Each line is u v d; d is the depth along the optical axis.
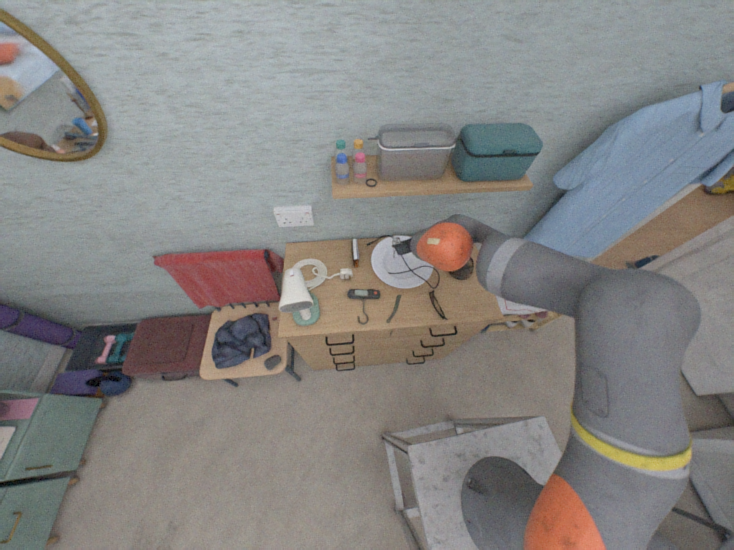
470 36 0.605
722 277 1.592
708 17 0.605
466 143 0.723
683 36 0.636
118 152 0.766
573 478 0.398
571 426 0.434
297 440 1.561
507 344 1.899
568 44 0.634
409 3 0.546
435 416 1.646
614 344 0.340
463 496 0.707
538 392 1.732
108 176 0.831
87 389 1.541
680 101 0.657
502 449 0.778
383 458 1.525
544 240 1.084
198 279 1.248
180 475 1.456
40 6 0.494
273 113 0.715
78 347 1.695
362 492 1.440
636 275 0.354
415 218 1.153
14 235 1.012
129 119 0.691
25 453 1.169
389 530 1.360
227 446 1.535
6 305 1.479
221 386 1.705
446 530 0.680
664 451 0.335
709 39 0.645
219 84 0.643
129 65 0.591
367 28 0.576
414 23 0.576
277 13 0.541
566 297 0.479
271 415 1.626
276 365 1.332
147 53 0.576
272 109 0.706
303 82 0.657
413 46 0.613
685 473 0.337
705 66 0.701
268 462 1.500
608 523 0.348
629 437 0.351
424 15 0.565
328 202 1.022
